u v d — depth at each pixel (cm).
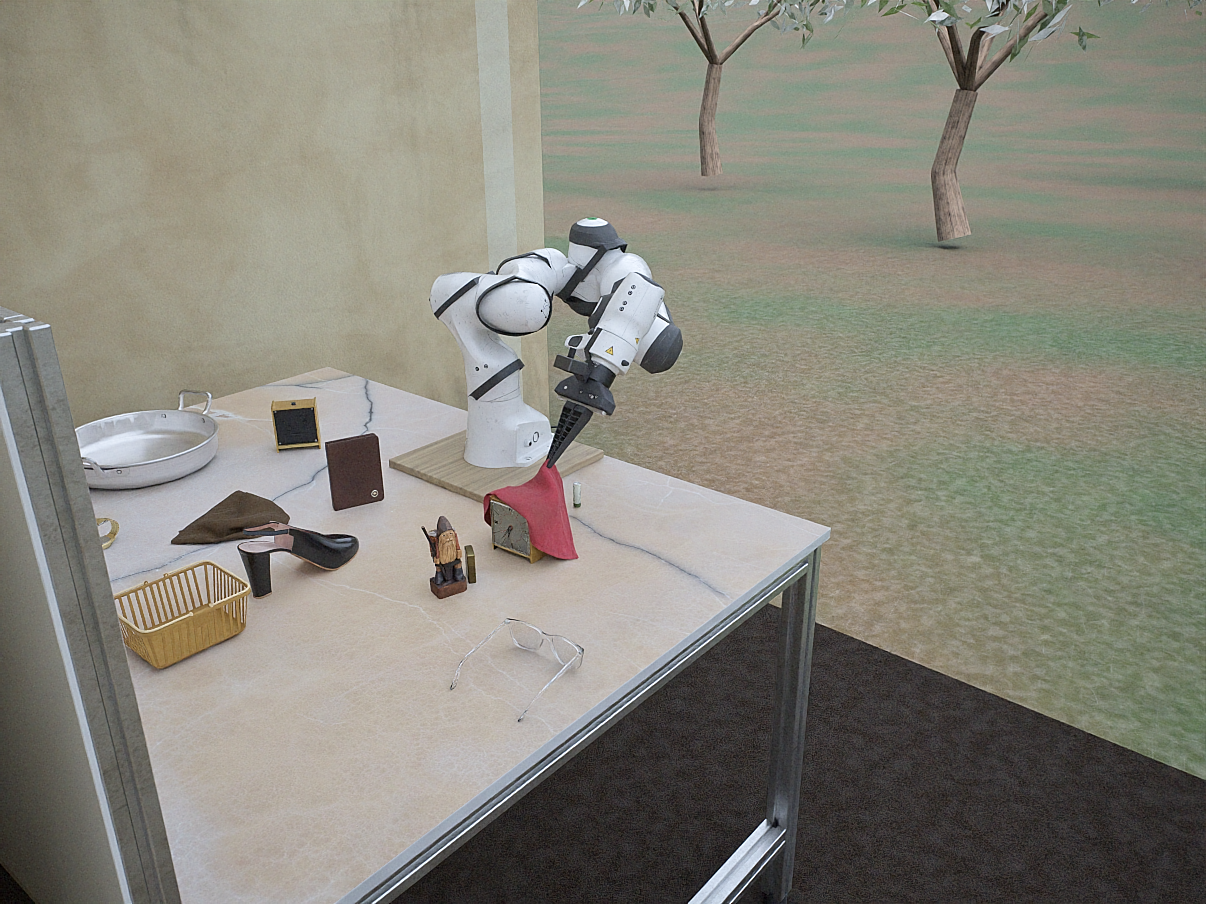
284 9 290.1
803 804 248.5
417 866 118.0
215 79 280.1
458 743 130.1
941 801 249.5
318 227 316.3
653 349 184.7
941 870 229.4
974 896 222.7
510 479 201.7
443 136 344.2
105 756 81.5
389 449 221.0
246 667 145.9
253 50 286.2
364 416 239.8
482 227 368.1
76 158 258.4
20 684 86.2
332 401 249.6
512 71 360.1
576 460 210.4
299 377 266.8
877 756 264.7
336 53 305.9
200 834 116.0
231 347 304.2
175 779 124.4
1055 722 277.6
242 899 107.3
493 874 228.5
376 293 339.6
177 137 276.2
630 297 175.6
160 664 146.2
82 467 74.1
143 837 87.3
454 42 337.8
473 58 345.5
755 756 264.8
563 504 178.8
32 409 71.3
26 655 82.4
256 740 131.0
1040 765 261.6
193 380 297.7
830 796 251.1
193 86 276.0
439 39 332.9
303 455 218.1
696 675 297.7
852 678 296.2
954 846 236.0
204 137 281.8
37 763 90.6
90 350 273.1
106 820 83.1
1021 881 226.6
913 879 227.0
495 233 373.7
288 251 310.5
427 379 366.7
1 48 240.2
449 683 142.0
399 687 141.2
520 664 146.1
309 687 141.4
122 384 282.1
